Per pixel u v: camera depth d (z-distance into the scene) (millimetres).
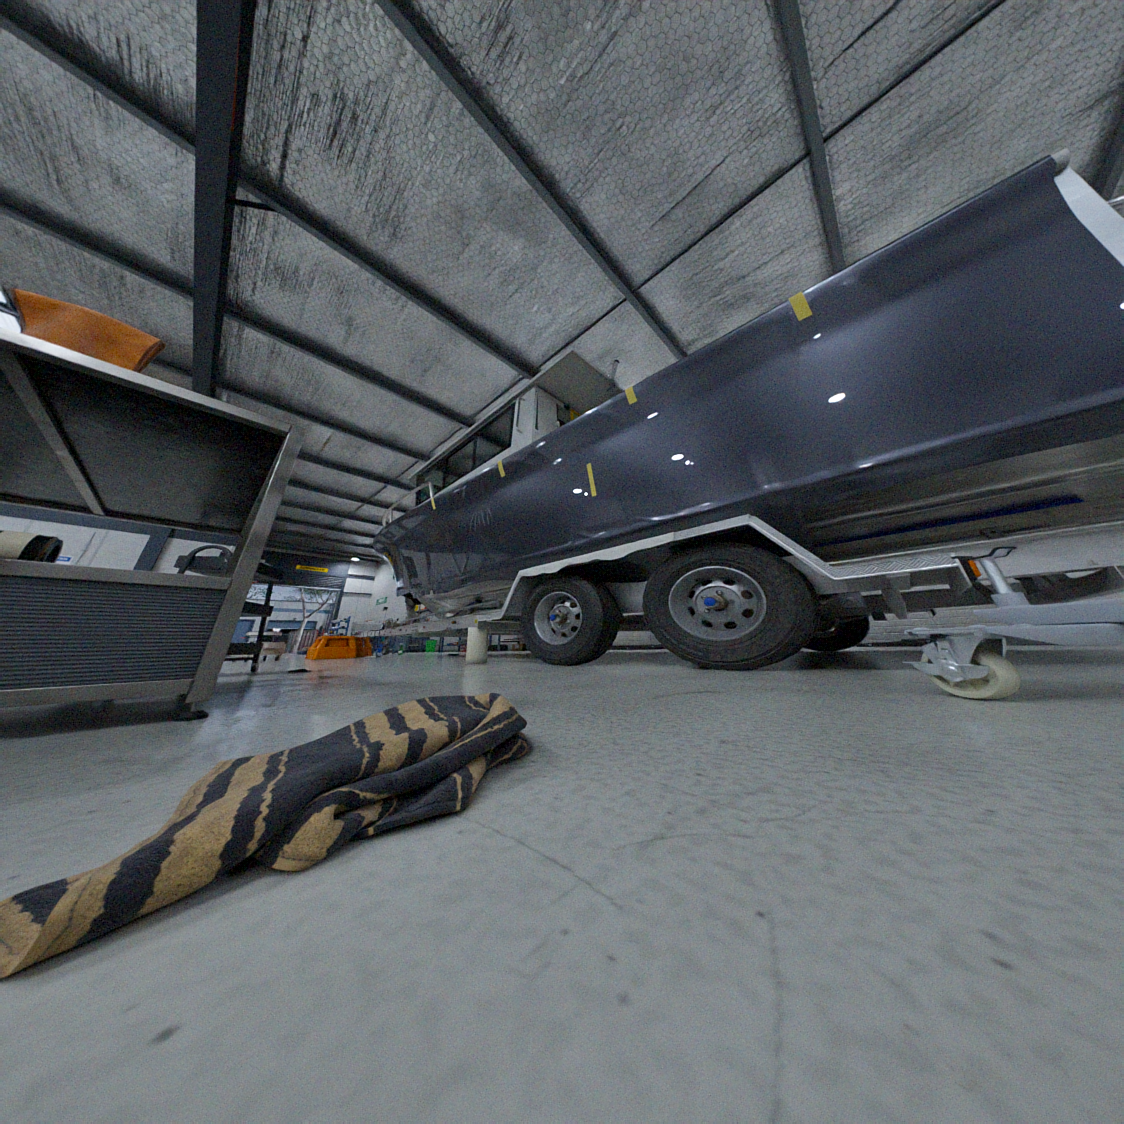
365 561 16356
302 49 2249
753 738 383
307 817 184
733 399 1457
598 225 3234
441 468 4532
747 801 234
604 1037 96
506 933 132
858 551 1545
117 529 5685
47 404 732
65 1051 96
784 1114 80
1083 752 311
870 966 115
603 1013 102
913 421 1067
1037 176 949
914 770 280
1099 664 1113
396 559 4039
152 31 2178
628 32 2189
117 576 570
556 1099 83
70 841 206
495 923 137
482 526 2644
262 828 172
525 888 156
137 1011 107
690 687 820
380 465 7604
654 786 263
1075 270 903
